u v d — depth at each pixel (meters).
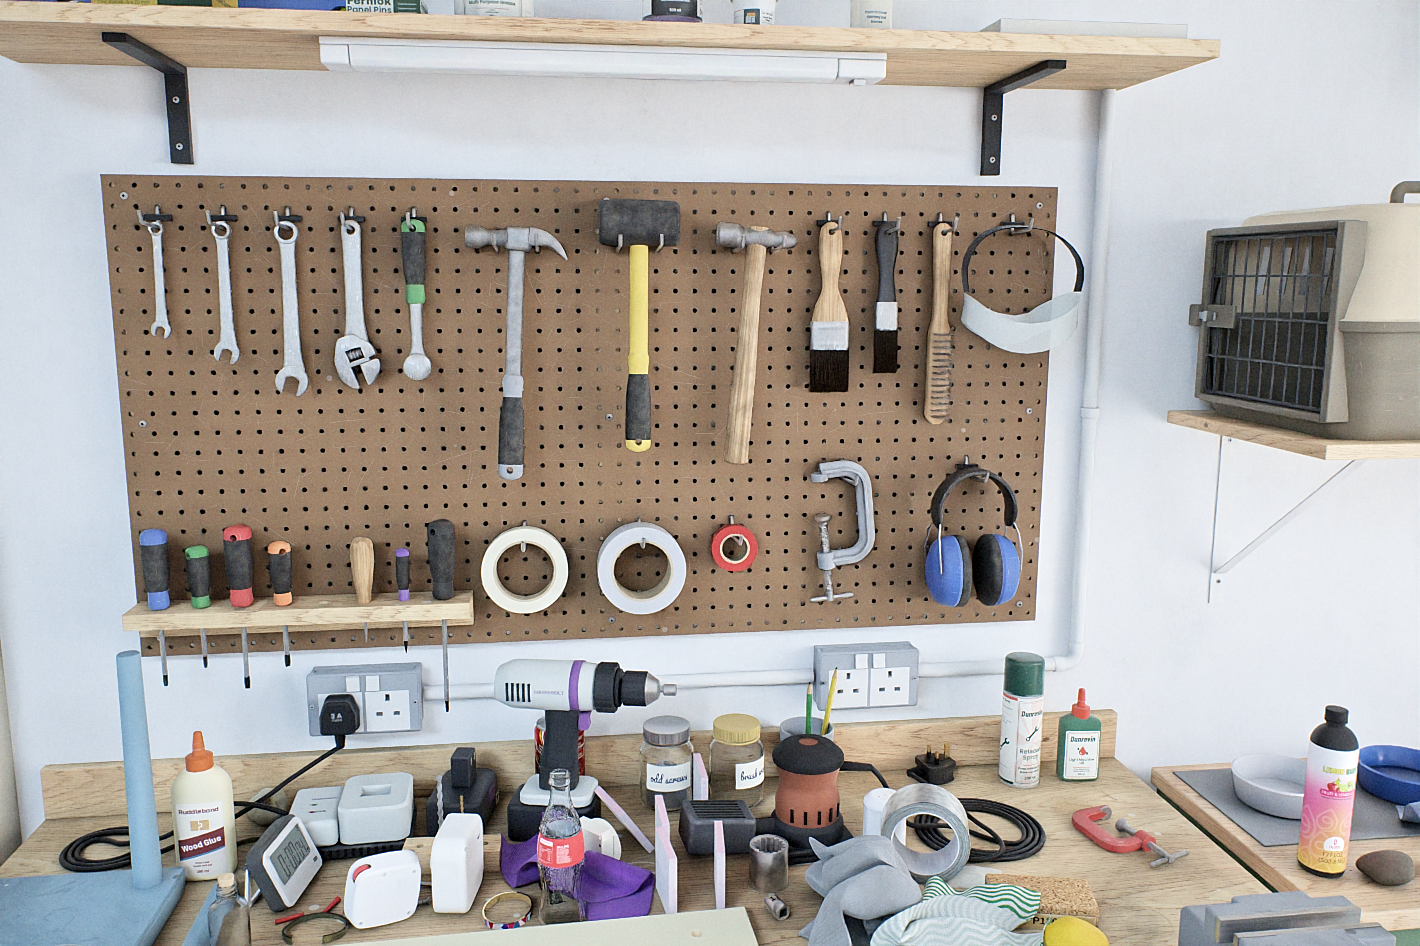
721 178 1.462
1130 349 1.577
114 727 1.473
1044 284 1.517
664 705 1.571
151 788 1.239
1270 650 1.686
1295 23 1.531
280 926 1.222
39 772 1.470
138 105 1.354
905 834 1.378
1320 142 1.564
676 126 1.443
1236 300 1.565
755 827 1.352
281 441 1.417
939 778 1.561
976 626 1.615
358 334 1.388
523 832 1.399
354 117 1.389
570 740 1.394
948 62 1.312
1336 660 1.704
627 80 1.426
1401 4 1.547
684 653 1.562
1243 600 1.666
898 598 1.564
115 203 1.345
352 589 1.460
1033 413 1.546
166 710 1.479
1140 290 1.564
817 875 1.236
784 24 1.440
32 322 1.378
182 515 1.415
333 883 1.309
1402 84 1.566
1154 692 1.672
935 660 1.615
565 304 1.436
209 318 1.381
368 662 1.505
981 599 1.533
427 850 1.334
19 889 1.243
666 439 1.483
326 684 1.458
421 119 1.400
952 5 1.465
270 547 1.391
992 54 1.264
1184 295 1.574
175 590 1.429
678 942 1.164
